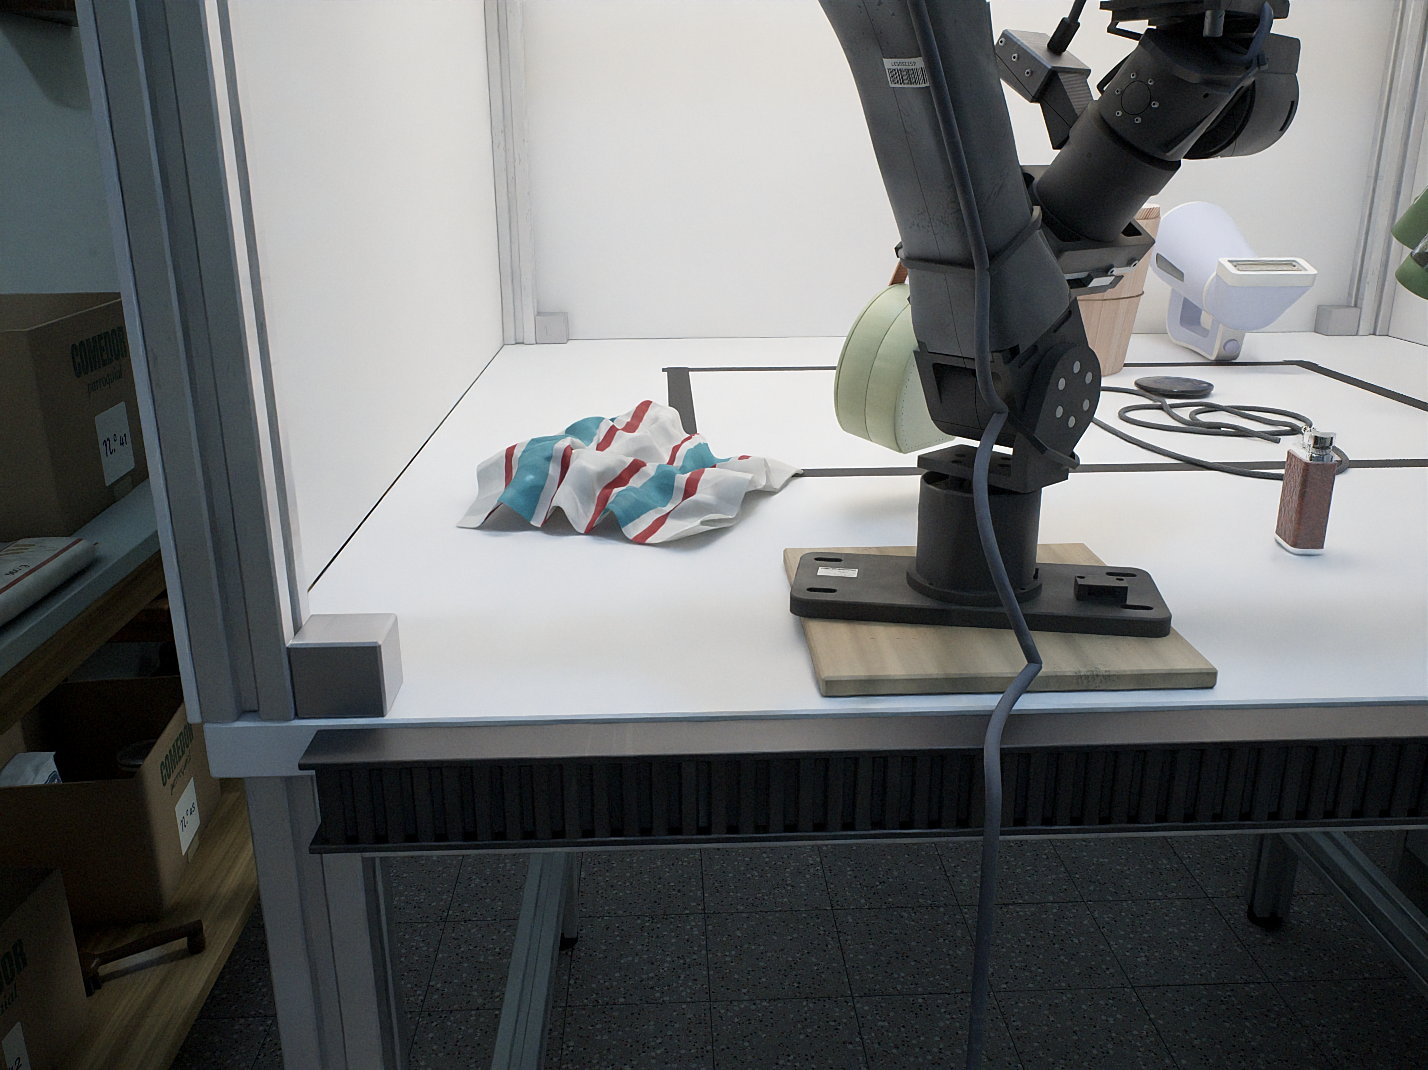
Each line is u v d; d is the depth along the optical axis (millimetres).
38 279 2003
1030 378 564
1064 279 563
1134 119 623
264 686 513
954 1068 1535
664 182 1489
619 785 505
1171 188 1517
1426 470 911
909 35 471
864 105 514
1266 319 1280
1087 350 574
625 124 1466
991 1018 1623
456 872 1954
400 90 933
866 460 946
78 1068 1240
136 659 2348
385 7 887
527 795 504
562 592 668
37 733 1644
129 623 1898
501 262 1472
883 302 768
